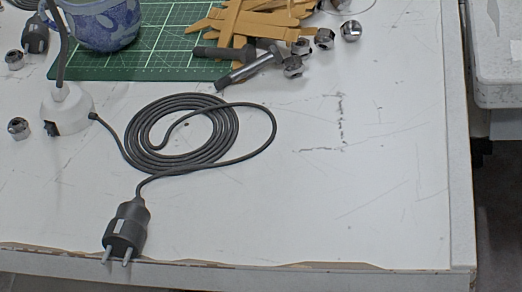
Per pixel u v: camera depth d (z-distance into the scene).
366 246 0.612
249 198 0.672
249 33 0.842
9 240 0.648
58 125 0.756
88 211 0.673
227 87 0.808
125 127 0.769
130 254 0.606
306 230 0.634
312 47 0.853
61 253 0.633
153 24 0.919
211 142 0.732
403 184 0.666
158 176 0.696
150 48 0.877
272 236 0.632
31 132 0.774
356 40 0.844
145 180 0.689
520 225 1.540
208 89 0.809
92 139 0.757
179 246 0.631
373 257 0.602
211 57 0.839
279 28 0.824
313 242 0.622
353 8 0.909
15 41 0.924
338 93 0.782
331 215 0.645
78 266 0.639
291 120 0.754
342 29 0.847
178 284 0.633
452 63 0.793
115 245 0.613
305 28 0.883
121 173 0.713
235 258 0.615
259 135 0.741
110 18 0.827
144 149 0.738
